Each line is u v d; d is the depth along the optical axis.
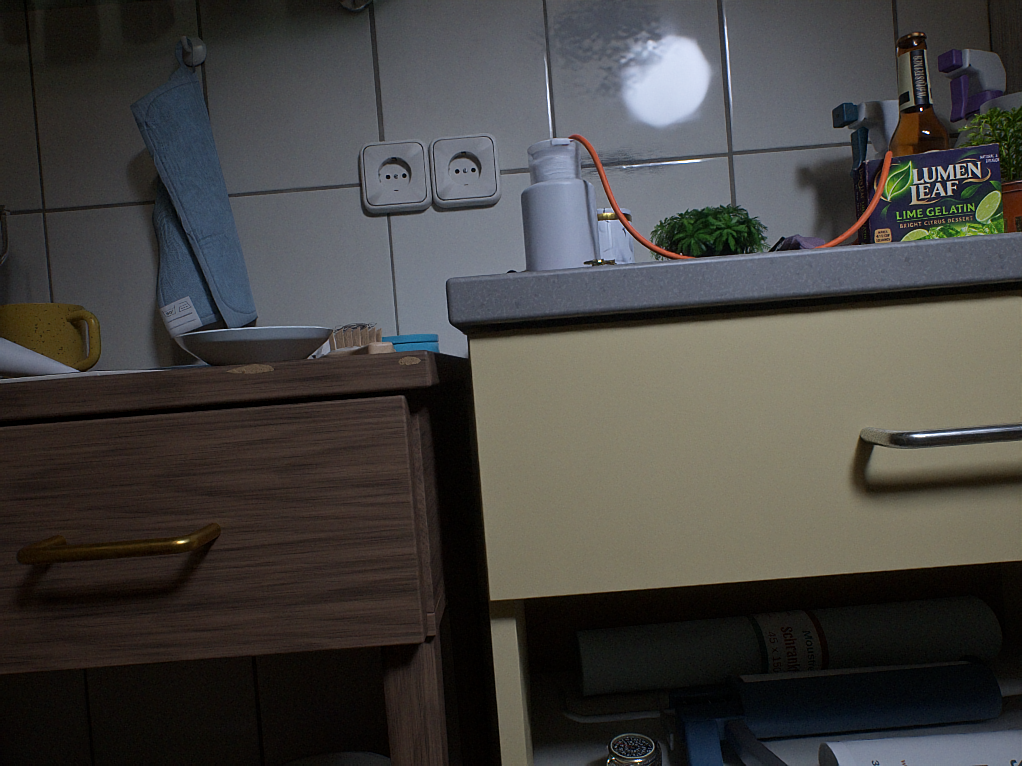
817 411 0.384
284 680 0.781
